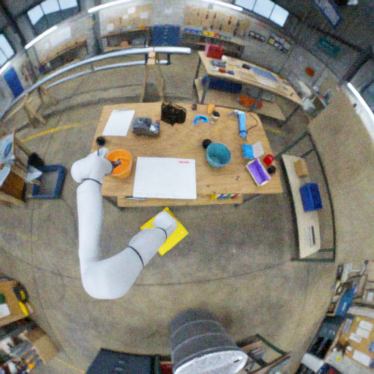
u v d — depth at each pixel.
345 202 0.836
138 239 0.411
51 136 1.882
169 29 2.278
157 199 1.531
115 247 1.552
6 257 1.114
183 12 1.753
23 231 1.386
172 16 1.935
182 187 0.985
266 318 1.401
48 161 1.751
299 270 1.646
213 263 1.608
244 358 0.570
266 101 2.362
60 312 1.142
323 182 2.213
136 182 0.964
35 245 1.378
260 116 2.441
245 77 1.549
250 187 1.042
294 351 0.950
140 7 1.312
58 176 1.542
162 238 0.508
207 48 1.510
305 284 1.574
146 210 1.713
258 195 1.323
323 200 2.077
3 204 1.205
